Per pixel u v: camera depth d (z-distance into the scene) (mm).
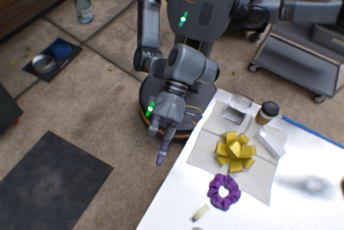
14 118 1615
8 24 1902
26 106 1851
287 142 910
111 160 1714
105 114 1899
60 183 1586
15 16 1924
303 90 2290
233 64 2354
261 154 870
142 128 1875
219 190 785
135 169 1702
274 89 2251
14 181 1556
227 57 2394
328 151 912
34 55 2117
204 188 782
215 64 644
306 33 1934
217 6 993
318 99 2176
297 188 820
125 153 1754
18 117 1644
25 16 2001
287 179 833
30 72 2007
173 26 1138
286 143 907
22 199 1507
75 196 1556
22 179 1568
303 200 800
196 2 997
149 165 1729
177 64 586
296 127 951
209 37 1132
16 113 1610
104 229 1482
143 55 958
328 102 2250
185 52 583
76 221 1484
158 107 590
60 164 1650
